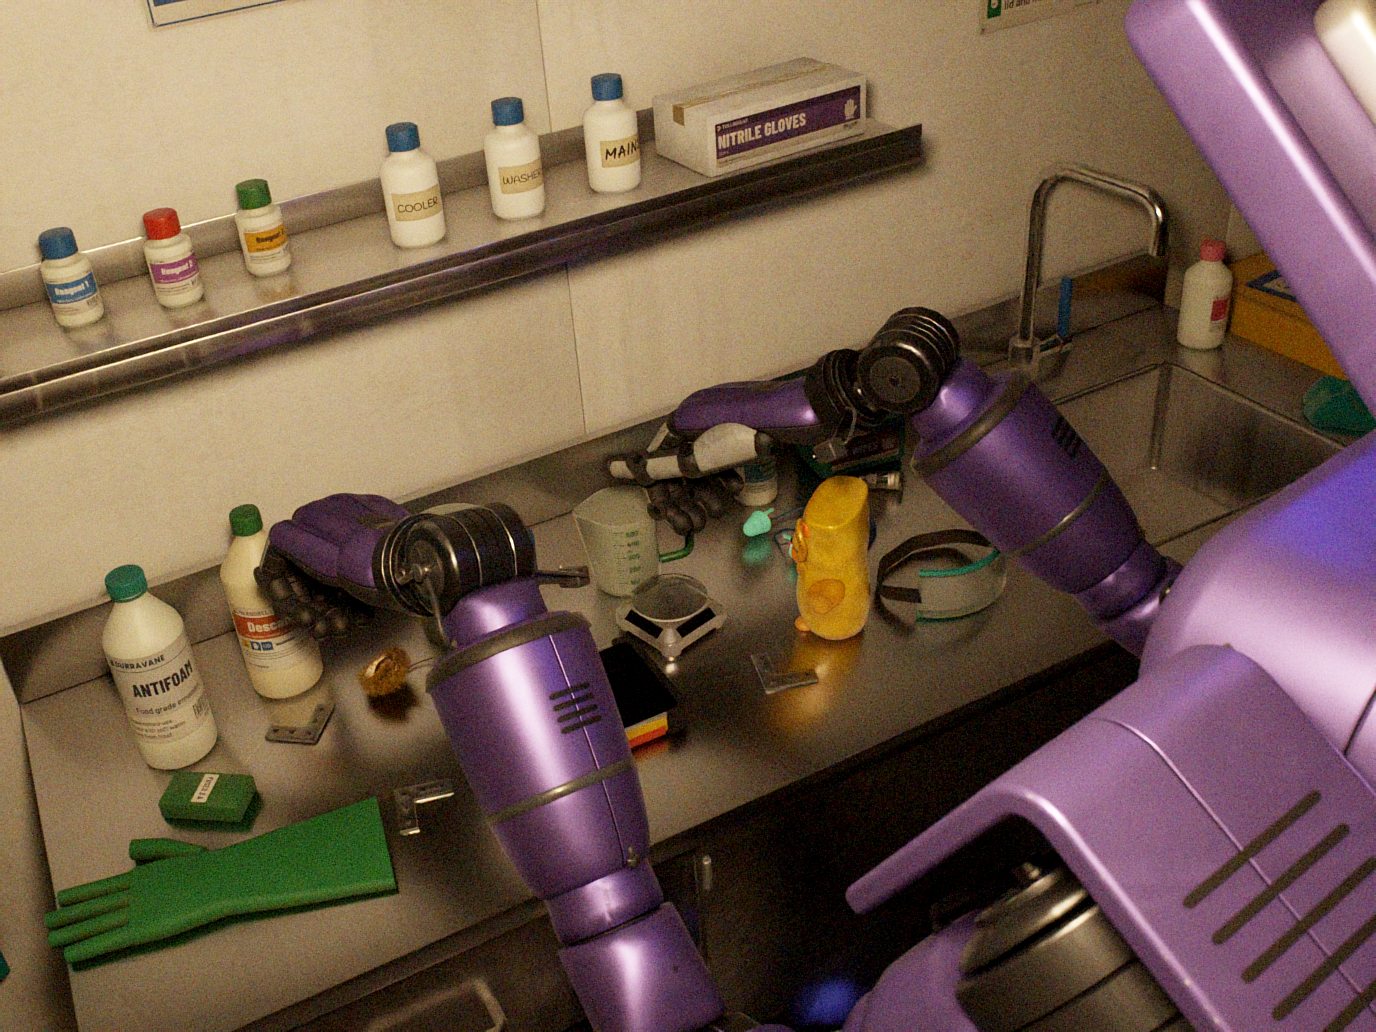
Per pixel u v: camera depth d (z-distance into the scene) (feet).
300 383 5.277
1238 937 1.559
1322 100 1.878
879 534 5.604
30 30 4.345
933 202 6.240
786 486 5.997
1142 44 1.926
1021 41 6.060
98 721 5.133
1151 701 1.743
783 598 5.309
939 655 4.915
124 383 4.223
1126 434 6.649
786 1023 5.122
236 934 4.171
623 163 4.902
